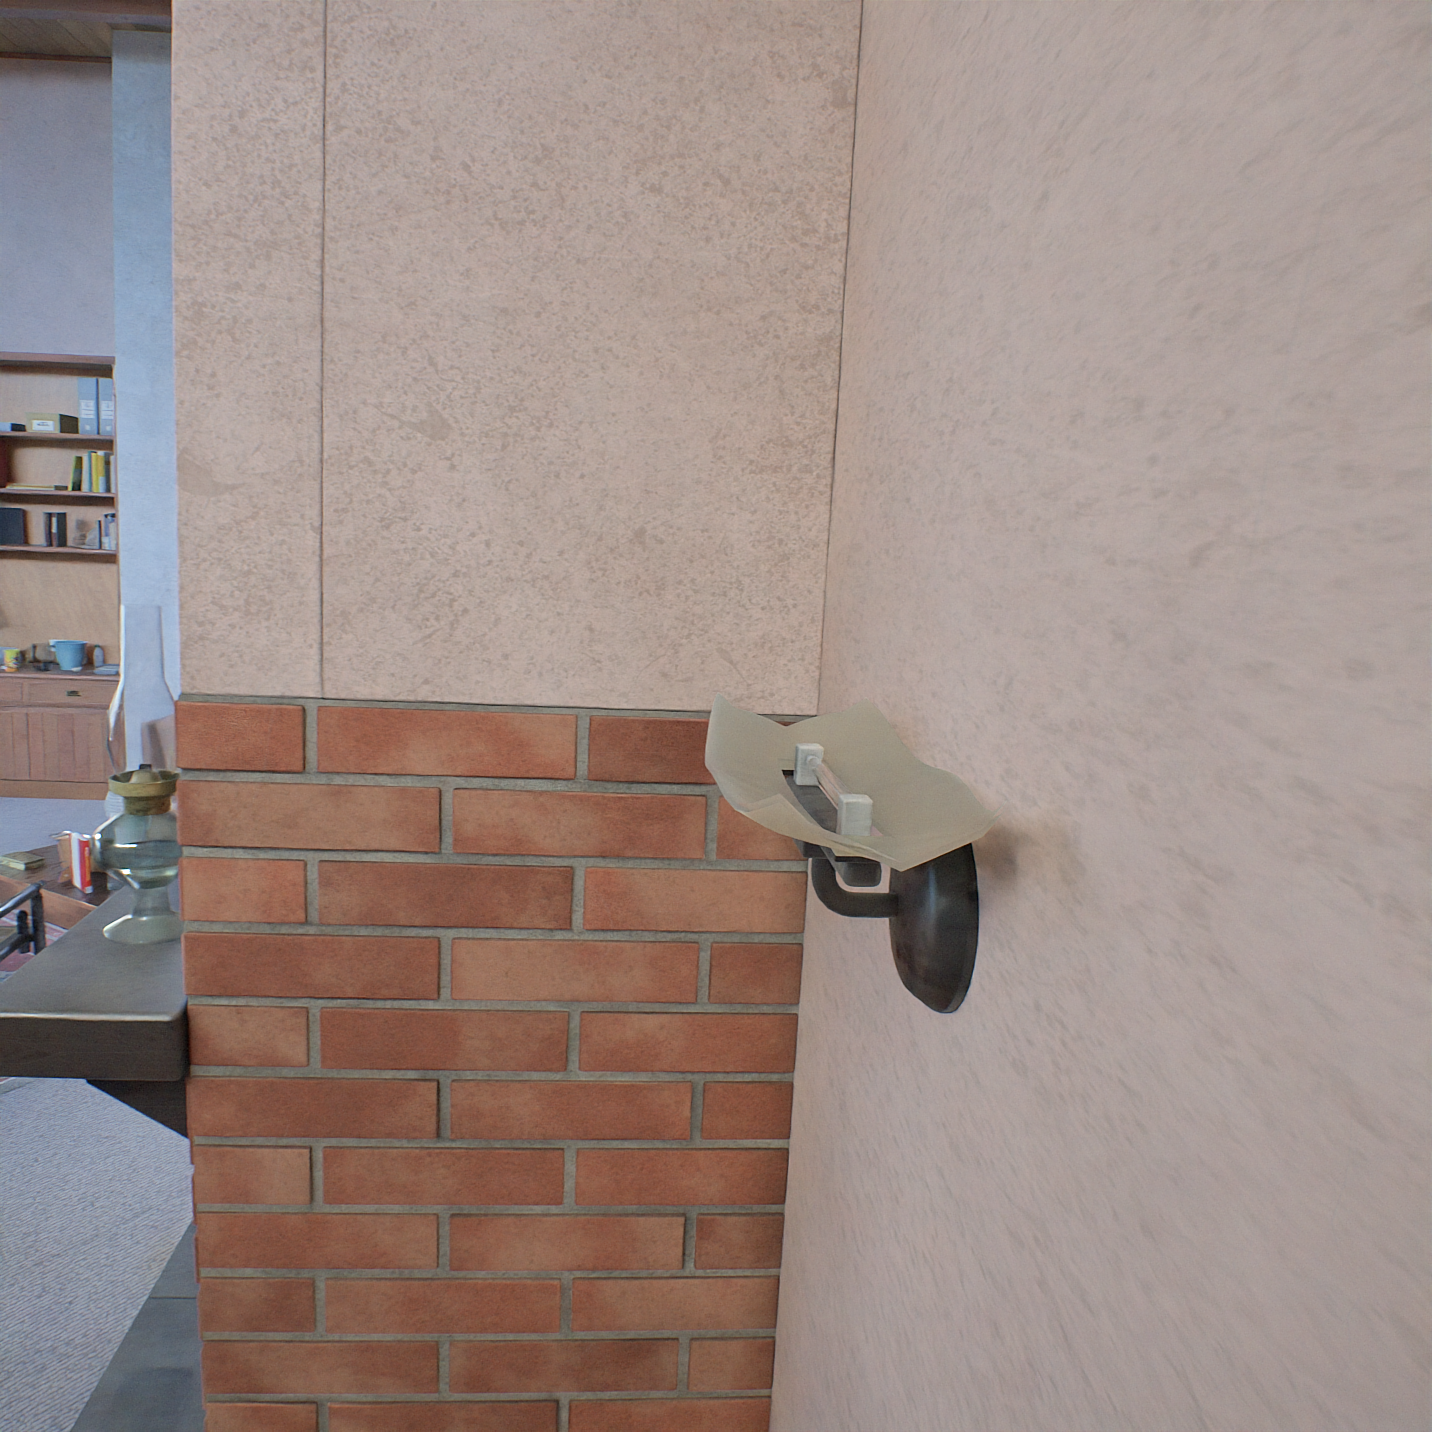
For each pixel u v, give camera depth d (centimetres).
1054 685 52.9
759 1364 120.4
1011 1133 56.0
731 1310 119.2
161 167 632.2
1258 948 35.7
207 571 102.7
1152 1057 42.2
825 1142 99.5
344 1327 115.5
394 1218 114.2
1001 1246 56.7
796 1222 111.5
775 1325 120.0
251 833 106.3
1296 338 34.7
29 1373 235.2
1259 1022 35.5
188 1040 109.4
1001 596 60.4
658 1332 119.4
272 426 101.1
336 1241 114.1
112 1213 291.8
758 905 111.8
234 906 107.4
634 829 109.4
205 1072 110.4
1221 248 39.2
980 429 64.6
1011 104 60.8
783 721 109.4
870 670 89.2
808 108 100.5
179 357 99.4
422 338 101.0
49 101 661.3
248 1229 113.1
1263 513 36.3
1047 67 55.7
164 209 636.0
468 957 110.1
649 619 106.9
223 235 98.1
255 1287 114.2
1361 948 30.8
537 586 105.5
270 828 106.4
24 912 377.6
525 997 111.2
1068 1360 48.2
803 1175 108.8
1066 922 50.6
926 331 76.4
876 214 92.1
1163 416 43.1
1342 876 31.7
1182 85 42.1
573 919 111.0
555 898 109.9
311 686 105.2
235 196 97.6
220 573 102.8
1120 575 46.4
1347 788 31.7
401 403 101.7
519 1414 119.1
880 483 88.0
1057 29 54.5
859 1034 88.5
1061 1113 50.2
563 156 99.4
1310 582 33.7
